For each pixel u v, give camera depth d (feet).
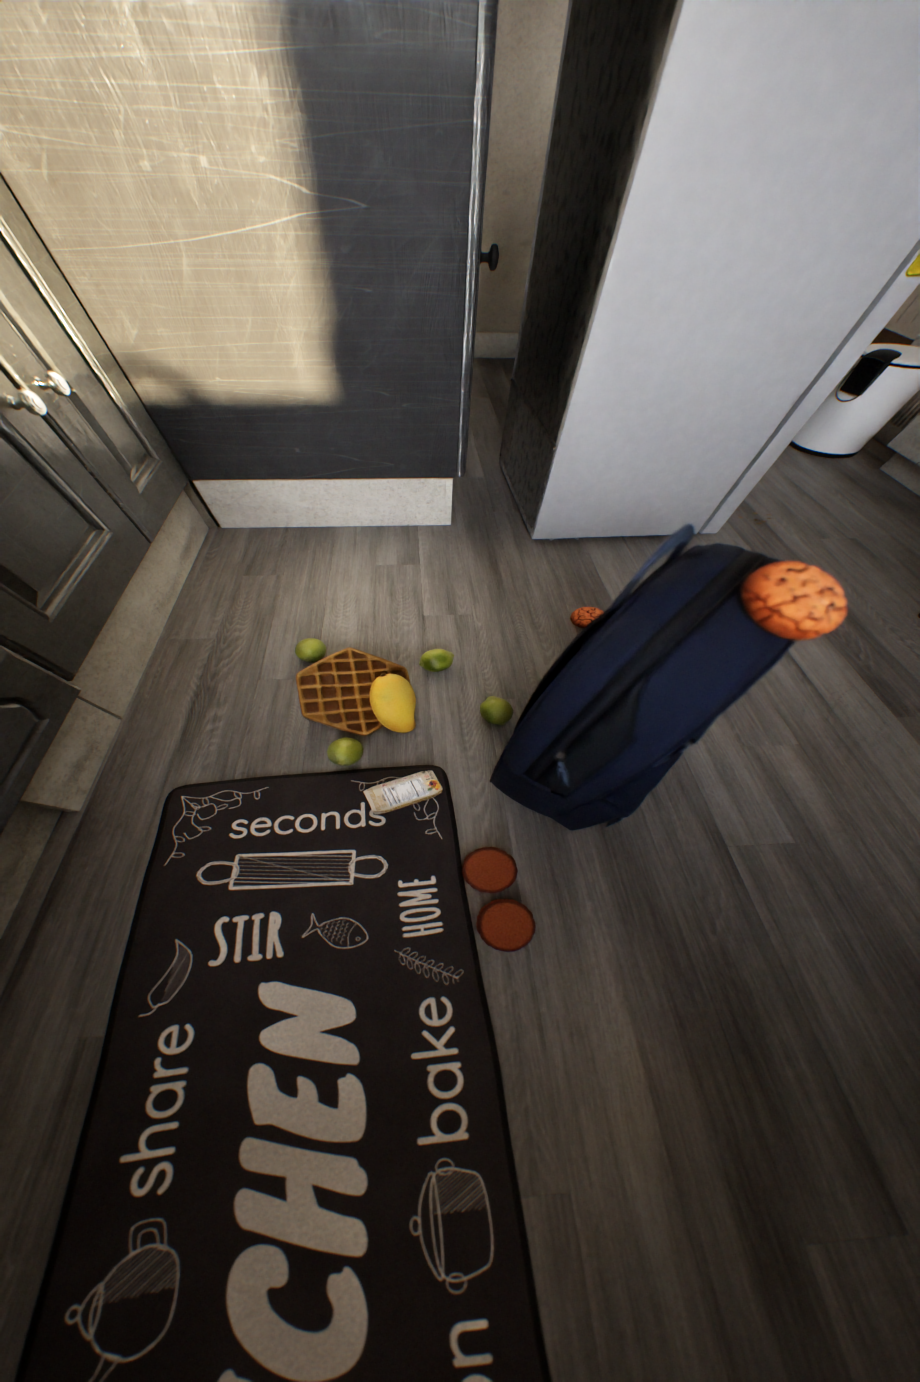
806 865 1.860
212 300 2.038
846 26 1.309
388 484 3.032
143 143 1.601
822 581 0.849
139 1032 1.452
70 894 1.731
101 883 1.758
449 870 1.791
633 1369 1.089
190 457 2.770
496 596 2.901
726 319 2.004
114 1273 1.148
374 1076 1.405
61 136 1.577
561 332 2.329
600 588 2.975
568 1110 1.376
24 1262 1.172
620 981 1.591
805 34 1.317
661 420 2.440
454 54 1.461
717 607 0.910
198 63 1.452
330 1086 1.388
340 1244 1.192
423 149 1.648
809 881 1.819
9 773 1.522
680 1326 1.130
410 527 3.385
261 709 2.299
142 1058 1.412
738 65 1.359
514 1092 1.400
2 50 1.412
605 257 1.813
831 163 1.571
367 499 3.142
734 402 2.377
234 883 1.754
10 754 1.511
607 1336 1.118
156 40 1.409
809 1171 1.305
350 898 1.729
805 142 1.519
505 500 3.665
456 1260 1.174
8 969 1.574
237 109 1.542
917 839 1.939
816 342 2.126
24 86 1.476
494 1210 1.228
